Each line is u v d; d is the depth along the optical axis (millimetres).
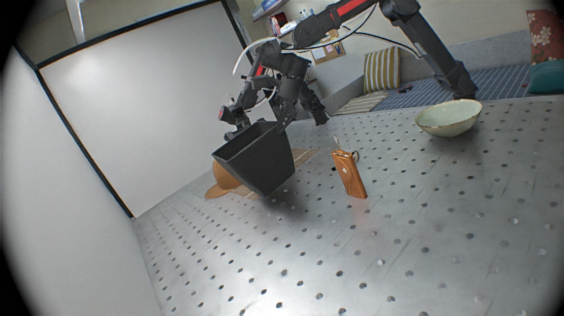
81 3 2313
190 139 1316
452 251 375
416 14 621
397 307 338
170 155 1264
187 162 1313
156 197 1235
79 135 1033
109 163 1109
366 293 379
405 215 488
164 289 602
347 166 567
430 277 355
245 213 769
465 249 368
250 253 587
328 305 388
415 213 481
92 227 475
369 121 1013
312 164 879
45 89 930
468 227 399
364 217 533
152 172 1219
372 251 446
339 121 1174
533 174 424
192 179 1332
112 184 1120
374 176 653
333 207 610
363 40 2576
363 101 2335
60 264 251
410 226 458
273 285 472
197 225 834
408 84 2305
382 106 2052
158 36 1194
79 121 1030
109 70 1085
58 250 268
